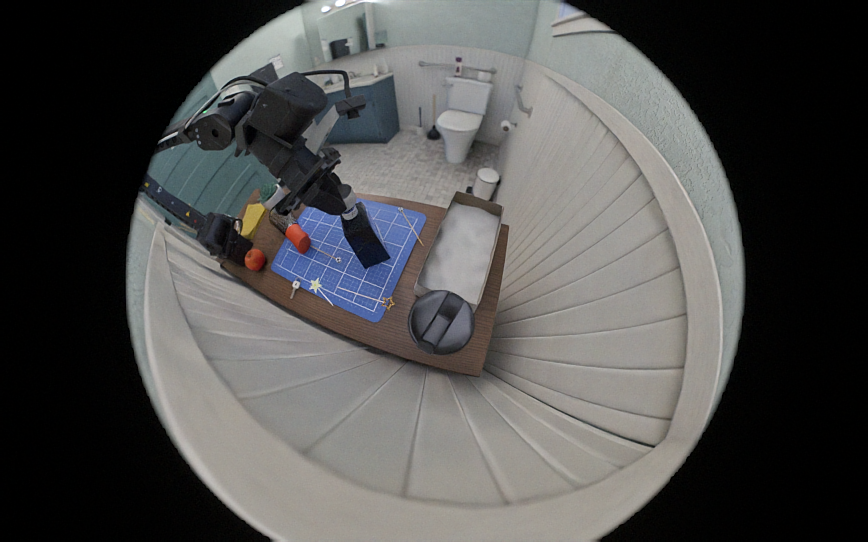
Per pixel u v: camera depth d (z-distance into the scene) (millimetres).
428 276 332
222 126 51
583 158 240
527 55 613
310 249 384
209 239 218
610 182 171
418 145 1732
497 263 382
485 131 1646
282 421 51
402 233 397
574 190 281
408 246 387
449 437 97
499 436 106
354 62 899
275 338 161
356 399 117
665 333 71
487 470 62
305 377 114
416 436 92
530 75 603
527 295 430
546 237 391
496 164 1647
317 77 998
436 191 1490
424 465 61
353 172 1588
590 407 130
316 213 419
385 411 114
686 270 51
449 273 335
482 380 355
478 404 186
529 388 278
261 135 100
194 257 214
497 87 1078
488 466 68
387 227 402
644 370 83
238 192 919
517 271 548
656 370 68
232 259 320
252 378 68
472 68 908
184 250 181
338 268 370
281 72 537
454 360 321
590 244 224
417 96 1375
